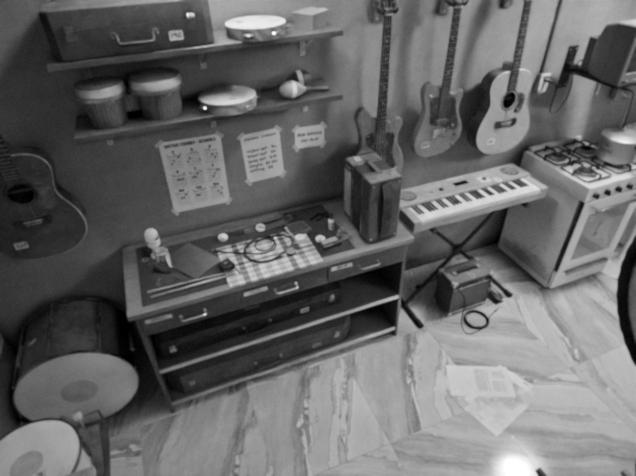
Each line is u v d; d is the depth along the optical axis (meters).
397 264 2.565
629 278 1.087
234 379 2.536
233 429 2.391
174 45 1.707
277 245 2.349
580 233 2.848
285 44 2.117
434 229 2.522
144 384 2.629
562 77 2.885
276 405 2.499
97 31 1.589
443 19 2.351
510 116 2.653
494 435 2.330
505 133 2.705
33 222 1.932
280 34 1.825
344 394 2.545
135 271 2.216
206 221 2.492
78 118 1.925
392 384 2.590
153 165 2.202
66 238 2.028
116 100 1.790
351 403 2.498
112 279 2.472
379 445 2.302
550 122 3.082
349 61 2.285
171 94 1.847
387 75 2.267
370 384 2.593
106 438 2.360
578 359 2.698
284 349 2.574
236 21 1.861
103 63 1.650
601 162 2.880
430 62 2.465
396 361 2.718
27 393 2.150
